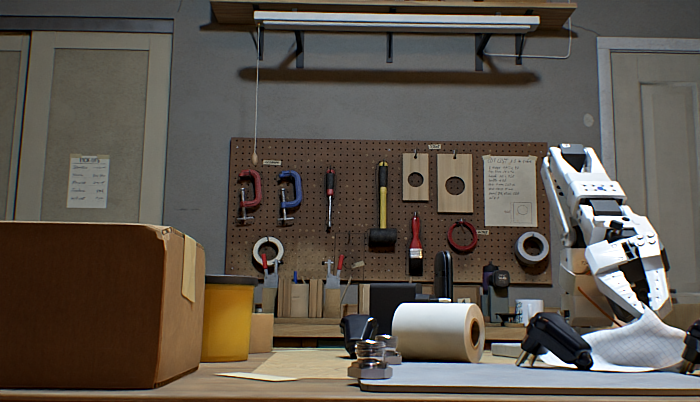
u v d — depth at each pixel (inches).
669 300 24.57
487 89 111.12
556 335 23.03
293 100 110.35
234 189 106.83
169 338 18.32
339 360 28.53
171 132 109.19
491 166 108.00
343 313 103.84
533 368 23.47
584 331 31.45
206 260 106.01
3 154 110.70
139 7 112.47
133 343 17.33
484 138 109.80
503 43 112.42
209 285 27.06
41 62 111.50
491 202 107.07
